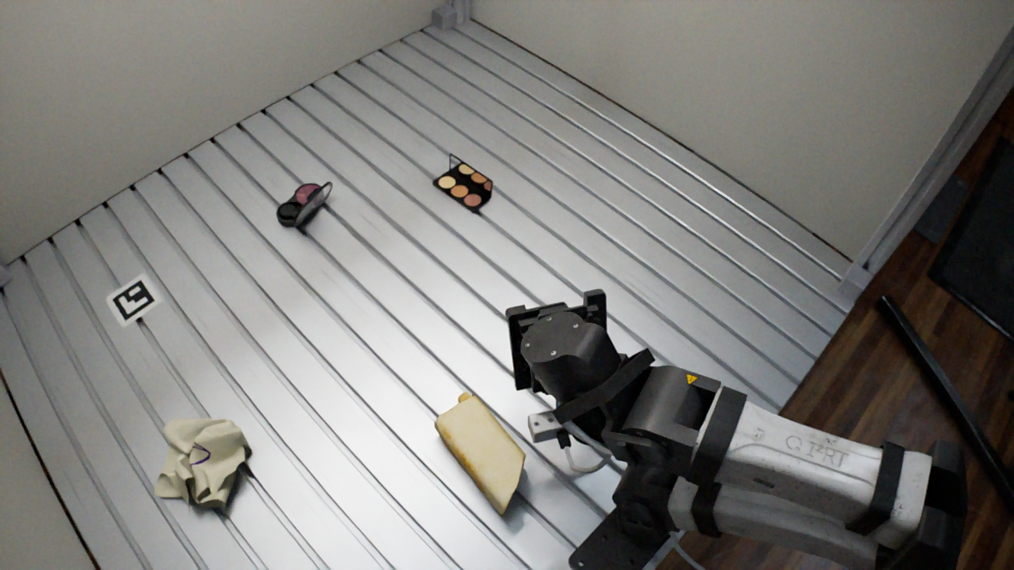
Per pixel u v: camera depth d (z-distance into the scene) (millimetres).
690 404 499
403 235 957
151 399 764
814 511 497
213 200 967
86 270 876
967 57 651
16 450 643
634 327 867
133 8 798
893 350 1764
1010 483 1470
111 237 915
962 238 2059
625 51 1063
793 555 1406
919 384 1697
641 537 666
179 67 919
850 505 429
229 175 1001
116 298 850
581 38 1118
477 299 896
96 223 931
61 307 835
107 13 772
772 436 461
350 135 1066
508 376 828
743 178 1038
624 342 852
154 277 890
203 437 683
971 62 651
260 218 949
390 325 850
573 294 894
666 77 1033
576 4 1076
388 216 964
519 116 1127
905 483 412
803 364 844
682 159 1072
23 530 515
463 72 1184
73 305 838
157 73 895
